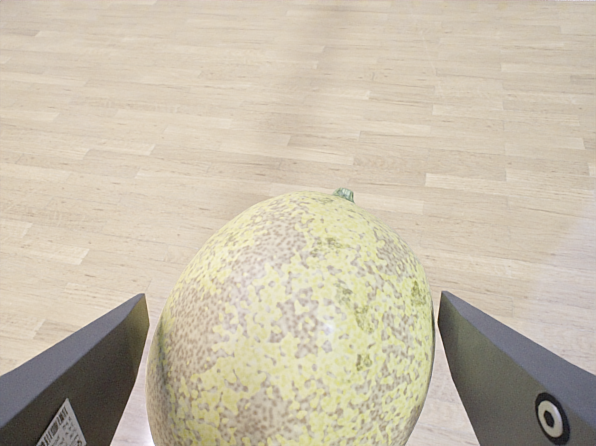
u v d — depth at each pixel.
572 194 0.365
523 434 0.088
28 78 0.541
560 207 0.358
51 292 0.348
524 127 0.419
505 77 0.467
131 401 0.290
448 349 0.118
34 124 0.483
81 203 0.405
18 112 0.499
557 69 0.468
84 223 0.389
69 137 0.465
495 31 0.522
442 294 0.122
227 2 0.621
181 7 0.623
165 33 0.582
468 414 0.109
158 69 0.531
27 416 0.077
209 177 0.412
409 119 0.439
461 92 0.458
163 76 0.521
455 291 0.320
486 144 0.409
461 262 0.334
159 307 0.332
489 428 0.100
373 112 0.450
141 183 0.414
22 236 0.386
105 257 0.364
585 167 0.382
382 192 0.383
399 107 0.452
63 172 0.432
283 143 0.432
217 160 0.425
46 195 0.415
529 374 0.085
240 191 0.398
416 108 0.448
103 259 0.363
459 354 0.111
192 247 0.364
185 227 0.377
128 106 0.490
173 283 0.344
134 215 0.390
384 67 0.496
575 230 0.344
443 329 0.122
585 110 0.426
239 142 0.439
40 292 0.349
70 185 0.420
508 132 0.416
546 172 0.382
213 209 0.387
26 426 0.077
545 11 0.539
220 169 0.417
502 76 0.469
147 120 0.472
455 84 0.467
